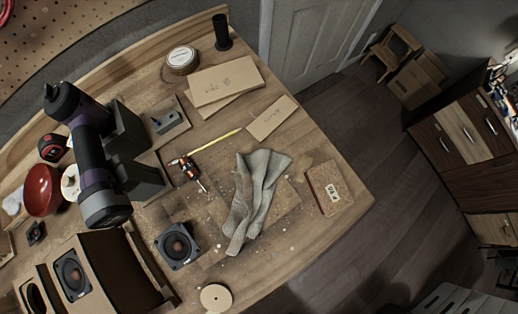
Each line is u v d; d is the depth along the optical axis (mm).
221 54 448
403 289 1004
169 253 251
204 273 275
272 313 892
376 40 1560
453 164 1132
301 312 910
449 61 1232
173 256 250
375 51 1491
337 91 1533
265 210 316
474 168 976
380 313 905
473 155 952
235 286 274
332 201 322
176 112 343
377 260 1080
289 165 370
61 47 217
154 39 370
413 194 1288
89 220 132
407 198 1270
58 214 250
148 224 290
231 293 264
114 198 159
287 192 350
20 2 109
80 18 212
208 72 396
